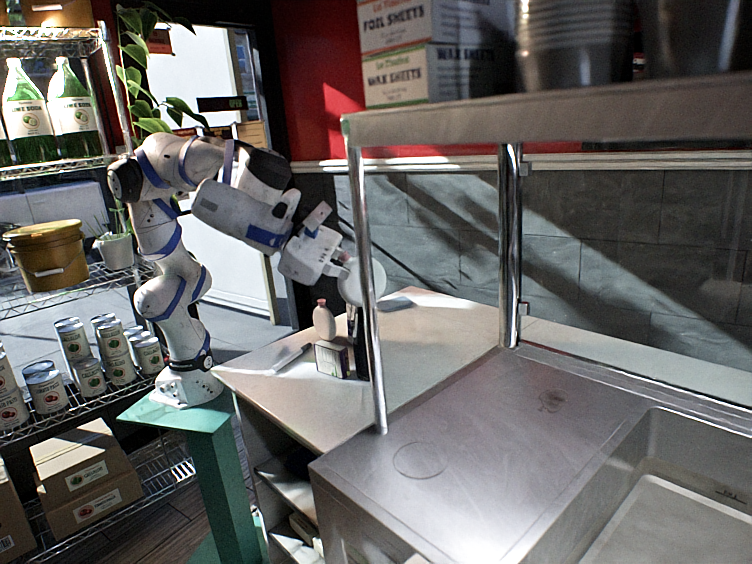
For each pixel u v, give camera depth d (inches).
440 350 46.95
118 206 74.89
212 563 67.53
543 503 27.62
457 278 101.73
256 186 36.40
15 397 60.38
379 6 24.04
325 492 31.90
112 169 43.96
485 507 27.78
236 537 61.58
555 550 27.42
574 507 28.22
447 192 96.83
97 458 68.68
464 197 94.92
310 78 108.55
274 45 111.13
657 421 35.55
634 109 16.78
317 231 35.22
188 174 40.85
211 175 42.21
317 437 35.59
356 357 41.96
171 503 80.29
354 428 36.24
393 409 38.18
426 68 22.96
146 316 49.25
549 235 87.07
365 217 30.15
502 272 43.86
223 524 61.48
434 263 104.05
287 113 116.04
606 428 33.43
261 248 34.54
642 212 76.70
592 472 29.56
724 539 30.95
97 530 75.62
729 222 69.95
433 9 22.13
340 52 101.59
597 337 46.43
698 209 71.86
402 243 107.53
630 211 77.73
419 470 31.27
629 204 77.49
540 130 19.61
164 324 51.07
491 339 48.17
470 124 22.02
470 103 21.70
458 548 25.28
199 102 99.76
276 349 50.45
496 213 91.93
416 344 48.65
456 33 23.59
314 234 34.58
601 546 31.57
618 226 79.54
